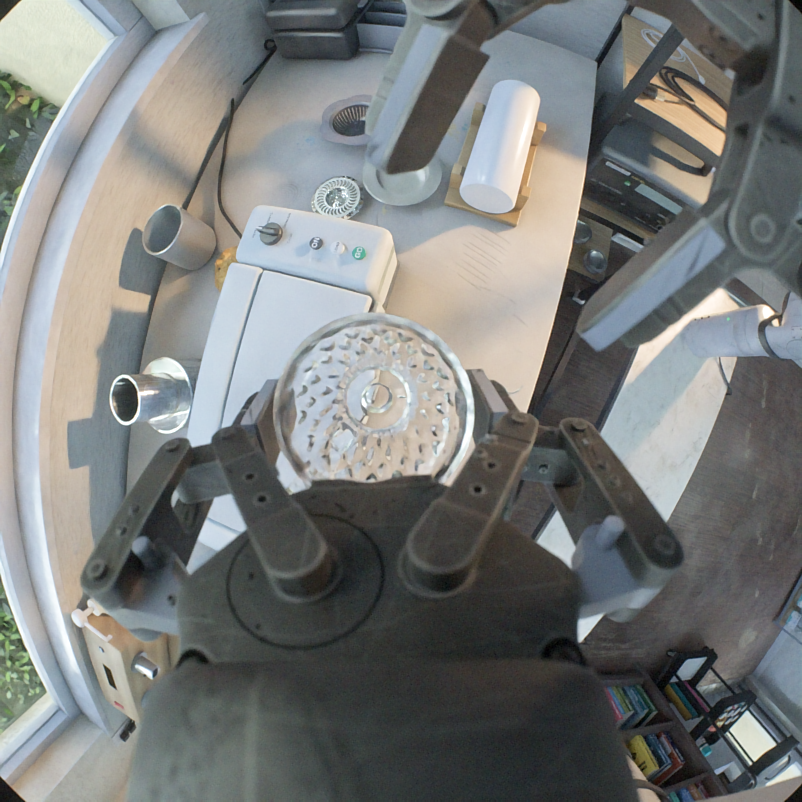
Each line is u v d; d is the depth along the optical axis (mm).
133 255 408
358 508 75
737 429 1168
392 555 64
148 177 365
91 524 435
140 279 444
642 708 973
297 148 448
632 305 57
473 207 435
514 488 84
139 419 337
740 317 416
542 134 389
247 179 455
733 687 1285
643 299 55
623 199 616
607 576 61
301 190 454
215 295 472
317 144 446
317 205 439
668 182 491
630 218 675
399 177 445
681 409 589
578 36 433
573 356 1185
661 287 51
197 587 54
